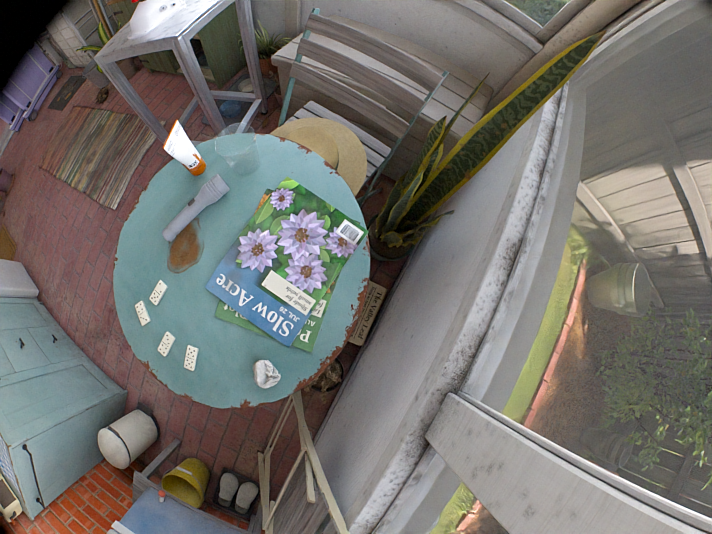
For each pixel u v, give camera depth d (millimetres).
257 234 437
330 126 717
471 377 417
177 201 396
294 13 685
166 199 388
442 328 557
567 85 533
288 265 453
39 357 425
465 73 789
